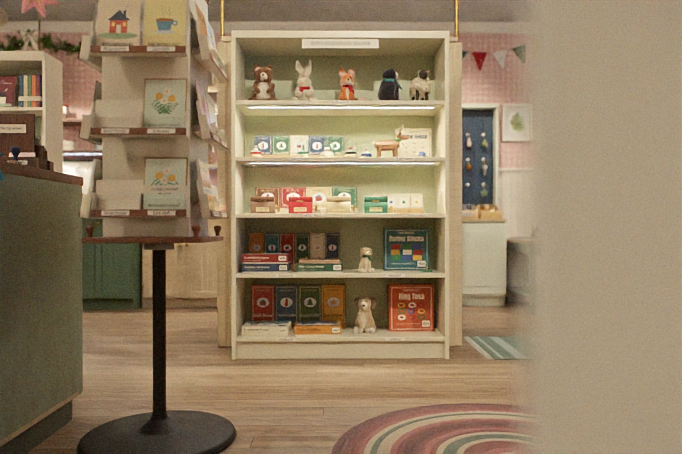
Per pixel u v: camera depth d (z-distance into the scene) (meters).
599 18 0.179
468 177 5.662
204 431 1.984
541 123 0.220
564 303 0.206
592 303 0.184
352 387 2.645
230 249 3.558
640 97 0.155
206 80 2.102
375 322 3.548
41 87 3.435
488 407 2.333
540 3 0.220
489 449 1.896
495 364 3.084
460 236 3.567
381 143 3.322
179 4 1.829
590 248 0.185
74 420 2.197
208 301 5.278
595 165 0.181
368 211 3.315
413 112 3.433
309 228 3.541
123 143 1.853
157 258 1.971
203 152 2.053
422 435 2.022
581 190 0.192
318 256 3.482
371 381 2.747
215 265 5.236
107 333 3.998
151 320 4.554
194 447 1.853
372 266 3.546
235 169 3.196
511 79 5.707
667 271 0.142
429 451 1.882
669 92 0.141
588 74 0.186
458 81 3.562
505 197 5.710
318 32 3.196
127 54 1.794
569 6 0.201
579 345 0.193
